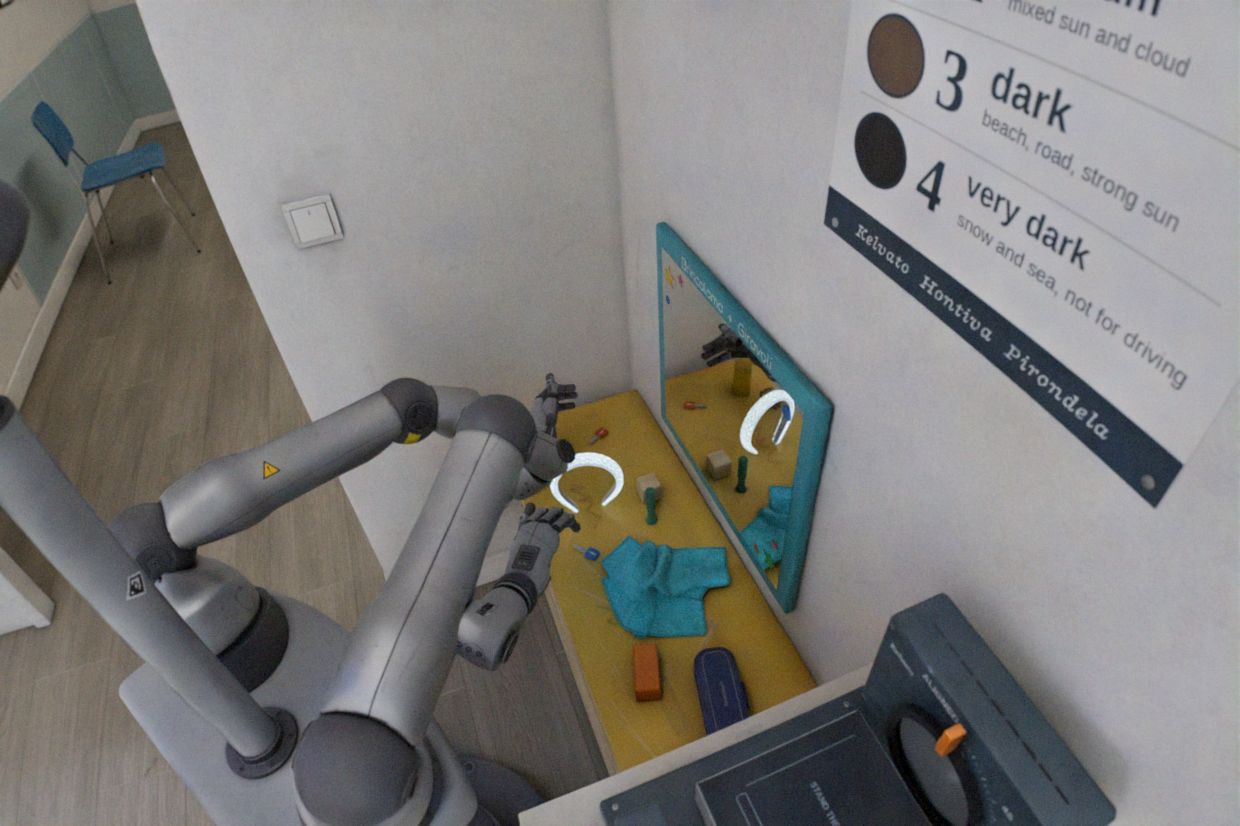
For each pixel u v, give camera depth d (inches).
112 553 22.18
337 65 41.56
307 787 22.99
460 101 45.69
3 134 115.67
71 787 60.29
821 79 26.63
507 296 56.05
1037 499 22.13
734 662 43.54
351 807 22.87
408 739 24.74
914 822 24.02
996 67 18.80
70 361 111.78
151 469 91.78
